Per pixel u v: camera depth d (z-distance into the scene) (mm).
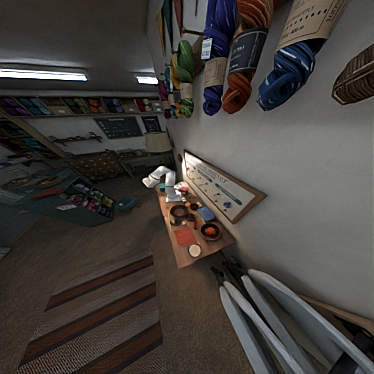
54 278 1075
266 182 326
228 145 411
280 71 143
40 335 781
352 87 103
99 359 690
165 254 1216
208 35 208
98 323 815
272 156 278
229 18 187
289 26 119
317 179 216
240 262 829
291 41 123
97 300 922
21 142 1772
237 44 172
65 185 1182
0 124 1559
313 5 103
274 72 155
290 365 196
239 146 364
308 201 246
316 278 307
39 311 886
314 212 244
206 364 660
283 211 314
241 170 403
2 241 1462
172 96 528
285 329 358
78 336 769
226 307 409
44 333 788
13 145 1781
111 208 1795
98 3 494
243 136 333
